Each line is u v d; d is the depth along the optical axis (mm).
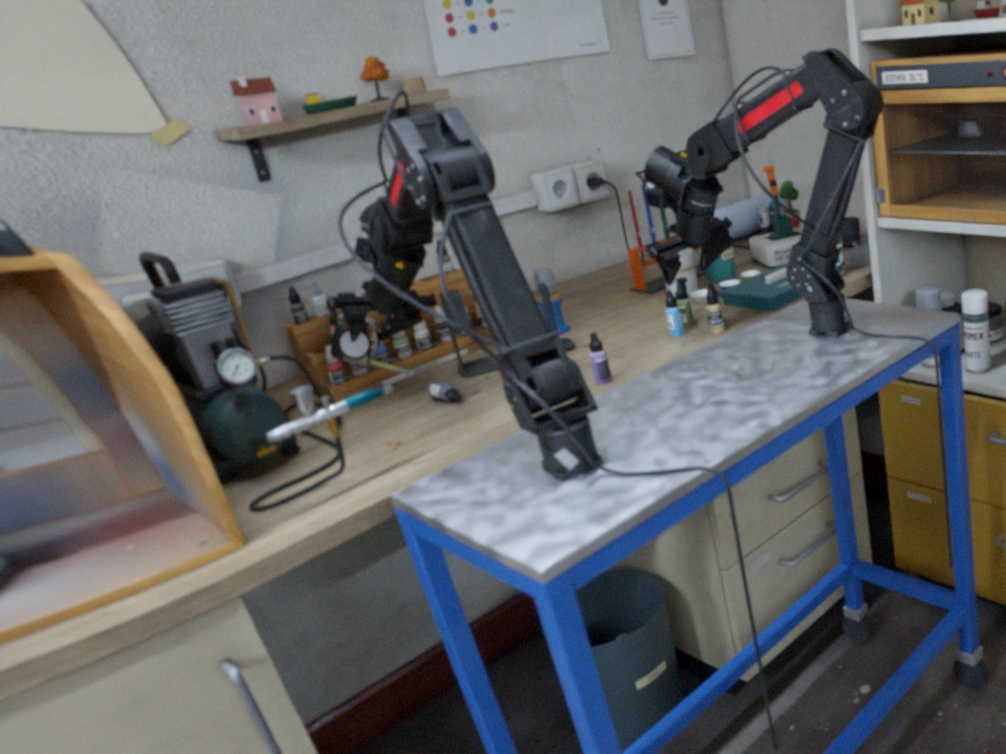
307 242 1465
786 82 1224
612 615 1746
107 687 844
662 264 1389
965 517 1560
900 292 1803
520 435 1118
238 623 914
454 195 953
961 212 1583
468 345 1511
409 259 1211
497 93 1725
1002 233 1542
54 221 1211
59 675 811
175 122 1275
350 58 1467
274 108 1310
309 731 1567
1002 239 1925
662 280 1832
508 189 1783
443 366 1456
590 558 873
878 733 1629
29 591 877
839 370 1234
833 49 1243
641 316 1623
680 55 2081
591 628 1729
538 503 946
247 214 1372
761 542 1652
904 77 1566
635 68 1990
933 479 1822
